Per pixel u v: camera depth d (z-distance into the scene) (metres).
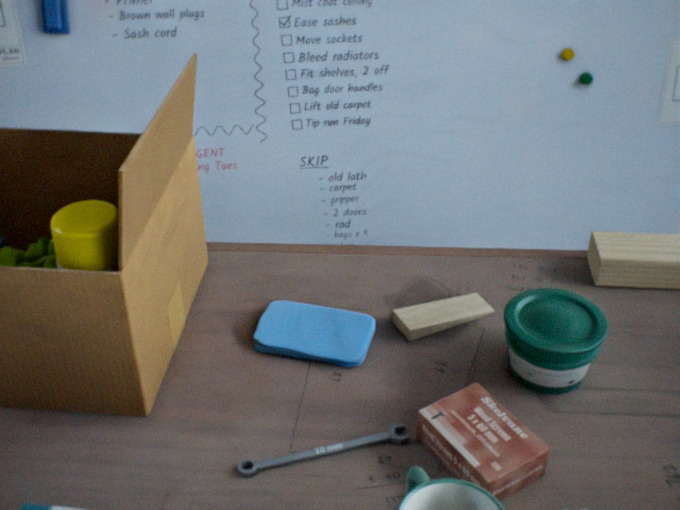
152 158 0.745
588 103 2.049
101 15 1.850
